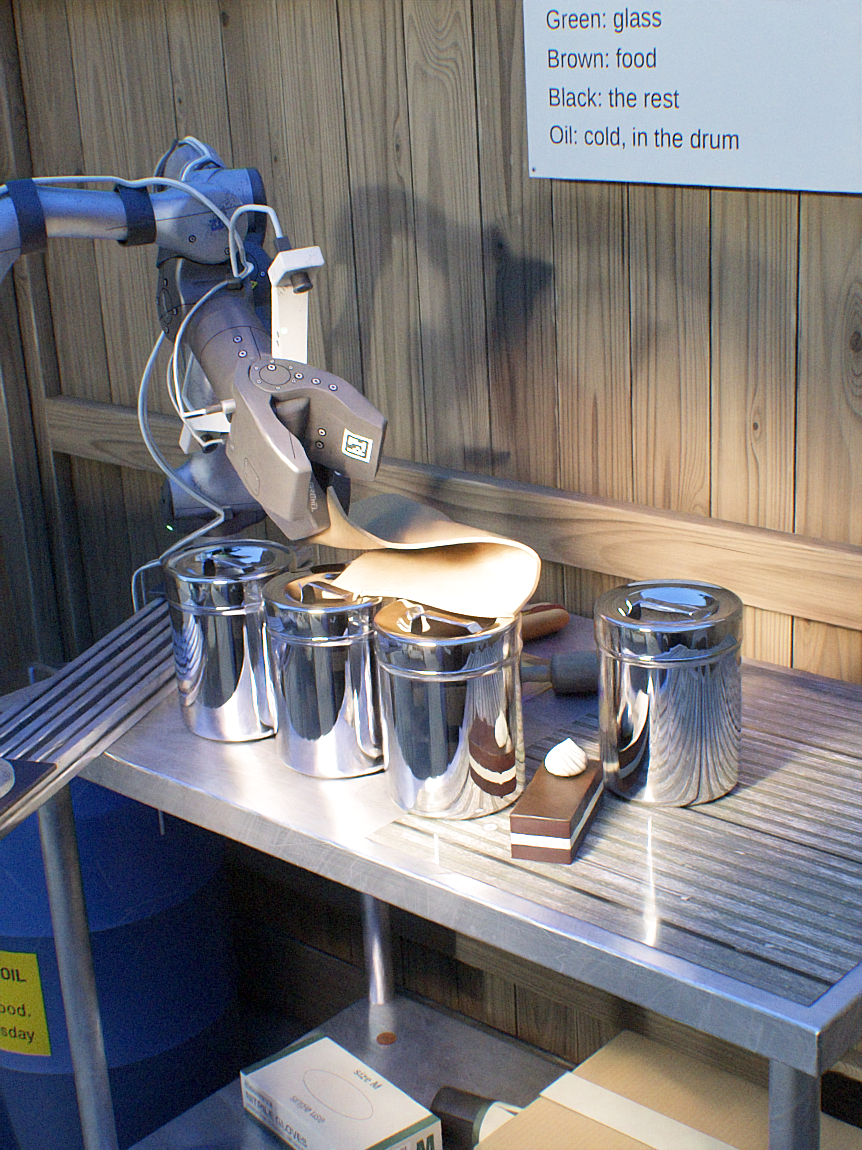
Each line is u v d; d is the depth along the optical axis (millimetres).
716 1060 2128
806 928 1354
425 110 2044
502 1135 1780
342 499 1646
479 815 1548
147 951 2268
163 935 2278
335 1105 2065
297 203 2226
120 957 2250
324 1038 2194
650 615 1564
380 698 1558
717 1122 1781
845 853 1461
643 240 1895
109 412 2558
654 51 1772
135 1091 2318
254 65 2207
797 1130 1309
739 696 1552
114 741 1749
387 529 1694
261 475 1452
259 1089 2110
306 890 2575
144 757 1715
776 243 1789
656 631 1491
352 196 2161
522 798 1494
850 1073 1995
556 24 1841
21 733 1708
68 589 2757
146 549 2651
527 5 1858
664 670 1502
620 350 1958
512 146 1977
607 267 1937
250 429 1445
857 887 1408
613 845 1495
